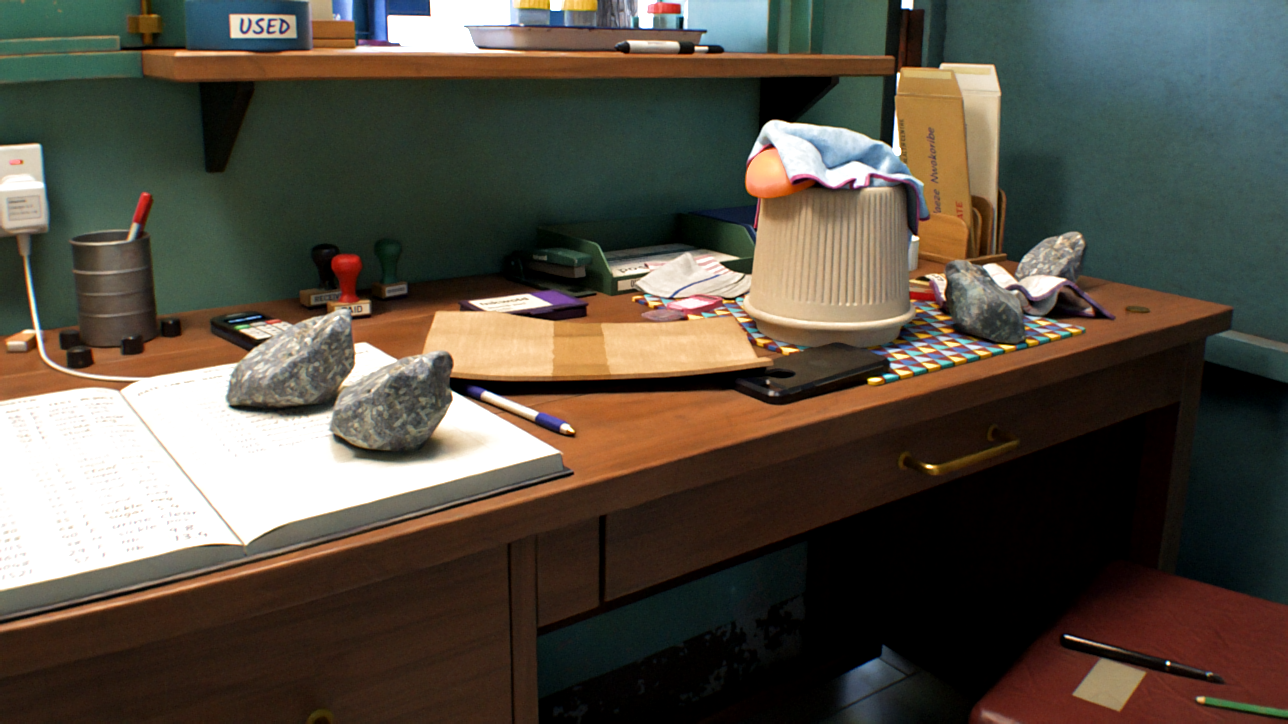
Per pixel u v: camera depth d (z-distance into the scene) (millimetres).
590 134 1393
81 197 1048
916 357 981
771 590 1766
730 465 779
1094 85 1478
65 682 540
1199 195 1368
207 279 1139
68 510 603
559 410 837
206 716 593
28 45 953
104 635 533
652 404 854
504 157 1324
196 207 1119
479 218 1319
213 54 931
